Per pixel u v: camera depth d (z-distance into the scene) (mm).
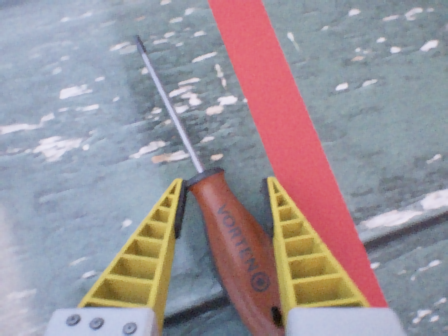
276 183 162
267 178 167
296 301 115
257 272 146
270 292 145
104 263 167
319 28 200
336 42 199
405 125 192
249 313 147
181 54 191
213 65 191
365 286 173
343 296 114
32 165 173
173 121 168
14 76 181
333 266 118
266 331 146
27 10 189
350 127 190
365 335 92
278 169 182
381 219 181
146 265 123
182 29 194
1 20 187
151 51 190
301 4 203
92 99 182
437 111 196
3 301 160
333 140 188
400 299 174
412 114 194
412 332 171
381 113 193
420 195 185
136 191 175
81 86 183
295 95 191
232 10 198
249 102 188
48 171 173
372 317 97
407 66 200
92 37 189
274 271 148
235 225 151
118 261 123
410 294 175
